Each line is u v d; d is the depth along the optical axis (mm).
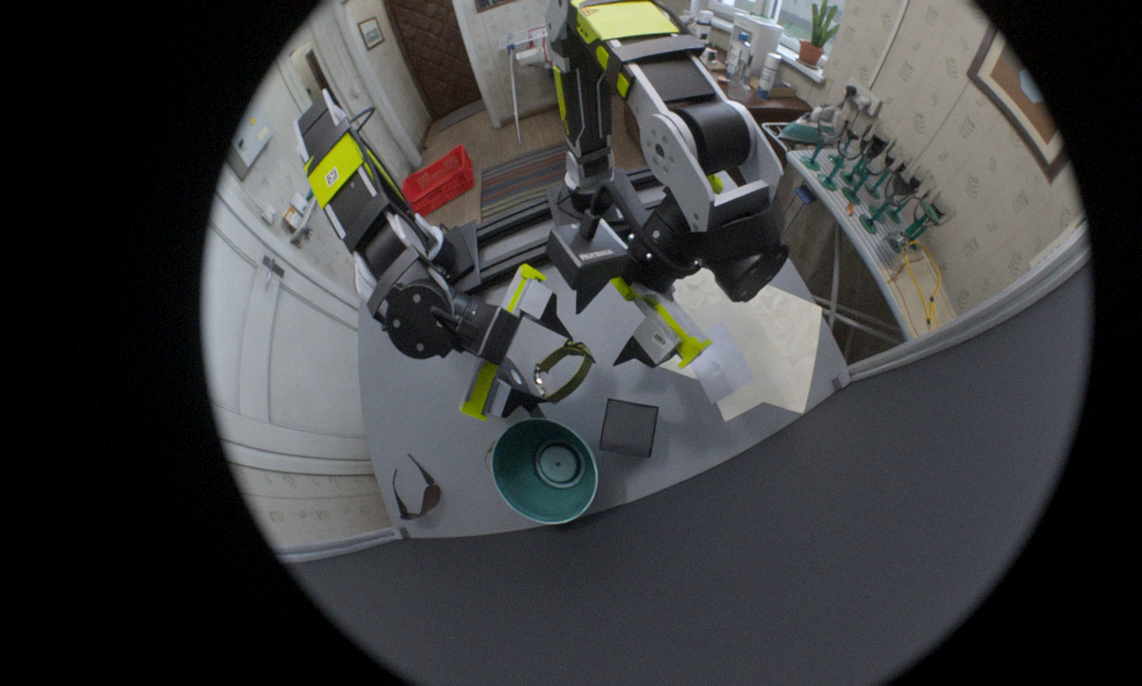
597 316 537
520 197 1681
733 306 550
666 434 460
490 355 193
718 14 1036
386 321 157
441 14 1110
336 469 489
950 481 71
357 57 589
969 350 175
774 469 293
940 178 475
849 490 152
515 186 1724
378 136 1245
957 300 545
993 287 380
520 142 1842
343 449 593
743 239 176
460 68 1862
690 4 1031
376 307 161
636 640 79
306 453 362
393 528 305
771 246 175
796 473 246
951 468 79
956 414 119
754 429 463
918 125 460
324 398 599
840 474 186
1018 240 243
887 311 905
